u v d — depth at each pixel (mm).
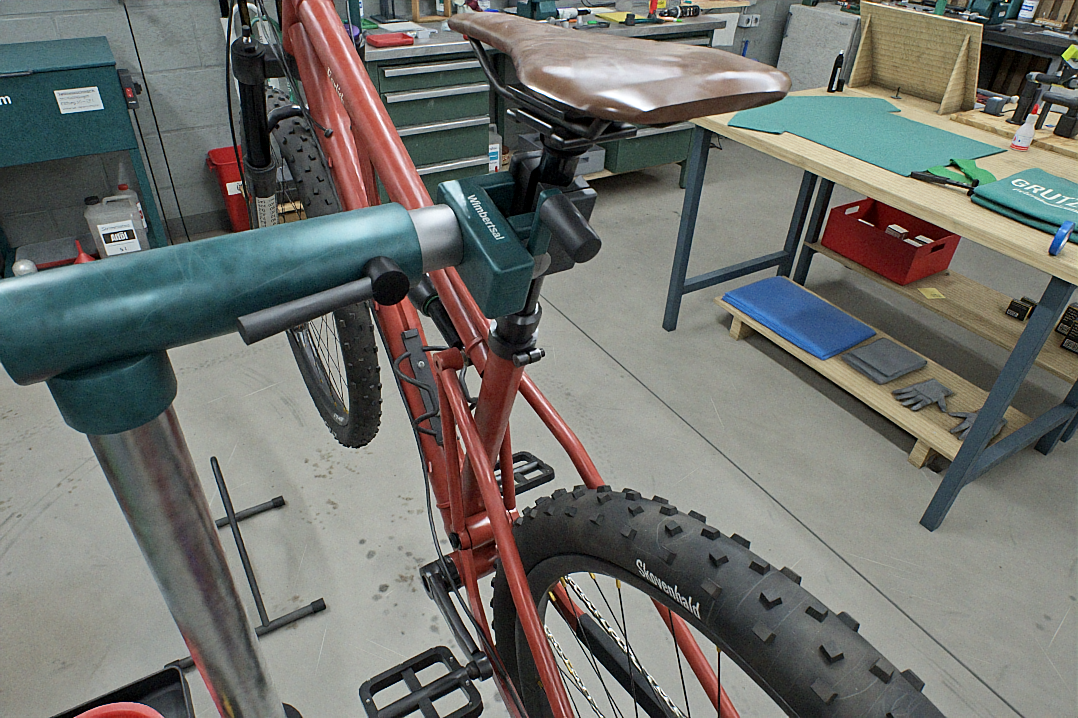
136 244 2714
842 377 2289
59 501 1894
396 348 863
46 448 2061
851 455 2153
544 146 434
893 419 2131
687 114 317
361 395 1170
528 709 810
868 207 2927
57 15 2570
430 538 1837
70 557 1744
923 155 1912
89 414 363
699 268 3141
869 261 2706
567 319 2751
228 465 2031
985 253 3376
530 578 678
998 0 3269
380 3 3111
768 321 2532
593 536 506
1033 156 1960
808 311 2595
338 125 869
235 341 2552
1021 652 1610
